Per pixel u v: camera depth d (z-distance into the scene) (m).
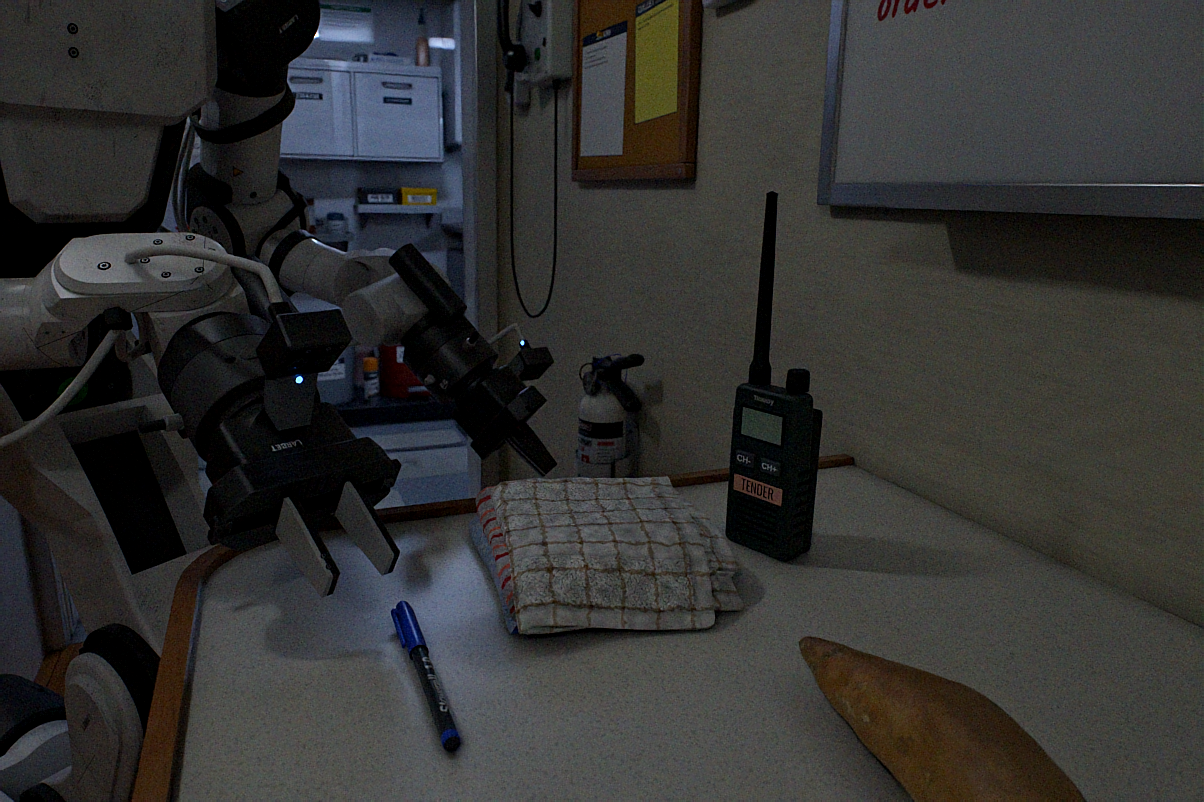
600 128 1.353
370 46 3.752
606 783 0.373
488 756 0.390
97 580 0.725
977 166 0.649
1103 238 0.567
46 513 0.736
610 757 0.391
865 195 0.766
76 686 0.686
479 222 1.915
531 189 1.768
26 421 0.709
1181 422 0.525
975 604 0.547
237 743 0.393
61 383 0.771
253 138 0.930
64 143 0.668
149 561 0.779
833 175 0.812
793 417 0.579
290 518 0.489
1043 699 0.441
